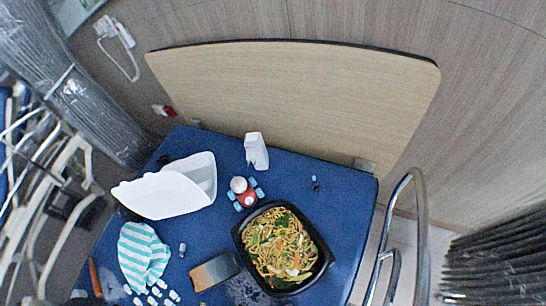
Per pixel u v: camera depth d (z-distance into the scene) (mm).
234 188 502
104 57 967
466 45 279
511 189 472
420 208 289
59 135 2149
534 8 127
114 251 528
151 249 498
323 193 529
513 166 407
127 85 1181
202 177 632
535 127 279
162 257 473
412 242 980
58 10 932
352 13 364
